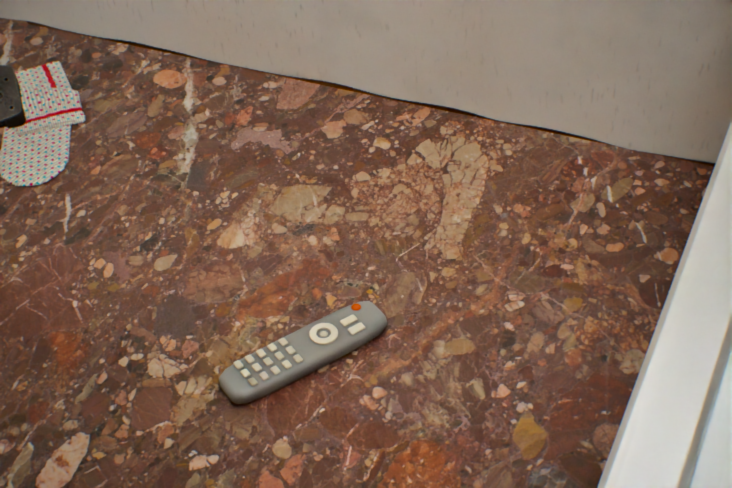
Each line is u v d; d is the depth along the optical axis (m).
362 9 1.434
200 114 1.495
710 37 1.277
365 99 1.498
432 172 1.392
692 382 0.254
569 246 1.293
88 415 1.164
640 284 1.247
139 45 1.785
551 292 1.246
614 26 1.314
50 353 1.224
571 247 1.291
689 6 1.263
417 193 1.367
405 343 1.207
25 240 1.348
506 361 1.183
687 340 0.263
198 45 1.570
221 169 1.417
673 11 1.273
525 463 1.096
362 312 1.216
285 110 1.491
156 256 1.317
